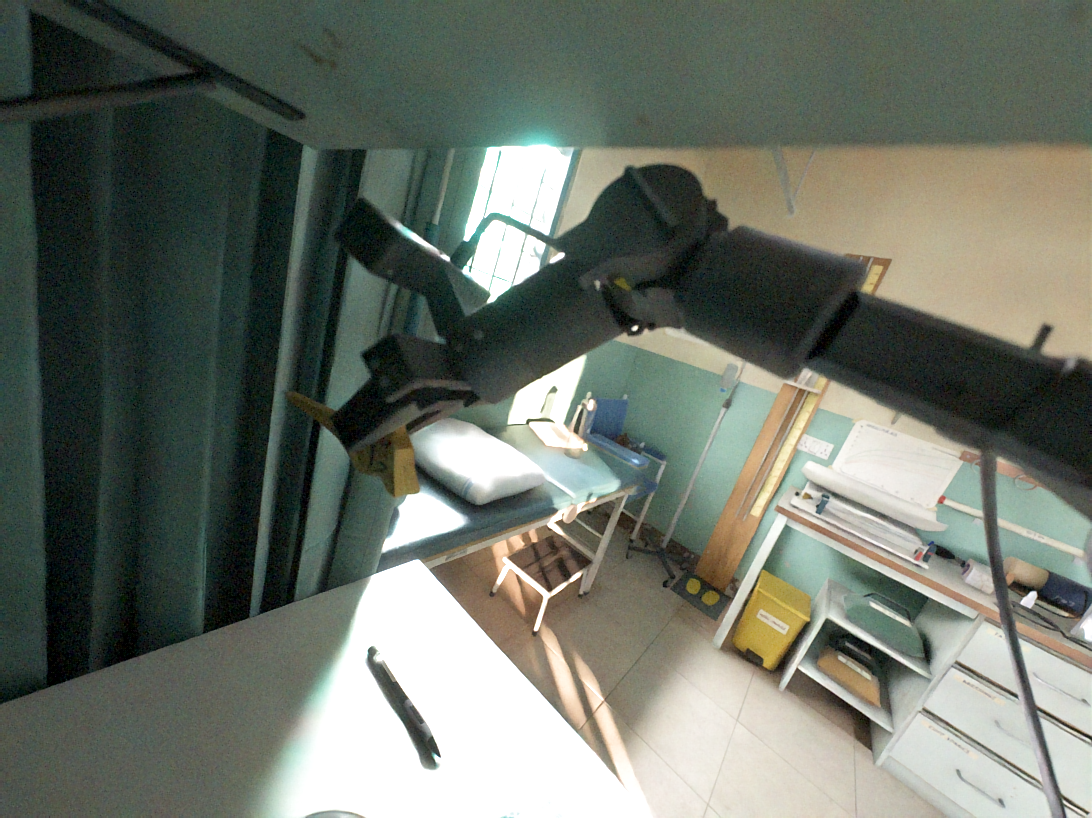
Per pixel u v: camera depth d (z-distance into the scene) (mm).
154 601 397
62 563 375
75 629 369
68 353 311
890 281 1884
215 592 468
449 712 403
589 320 207
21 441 276
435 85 142
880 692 1681
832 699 1789
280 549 515
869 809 1340
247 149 345
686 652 1783
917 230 1826
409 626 485
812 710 1687
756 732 1493
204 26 156
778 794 1290
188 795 290
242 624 423
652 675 1597
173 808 281
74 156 270
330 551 542
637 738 1322
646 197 183
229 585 496
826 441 2038
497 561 1979
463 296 244
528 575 1629
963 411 134
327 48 141
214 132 286
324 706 373
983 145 88
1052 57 65
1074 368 119
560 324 207
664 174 190
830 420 2028
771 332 165
